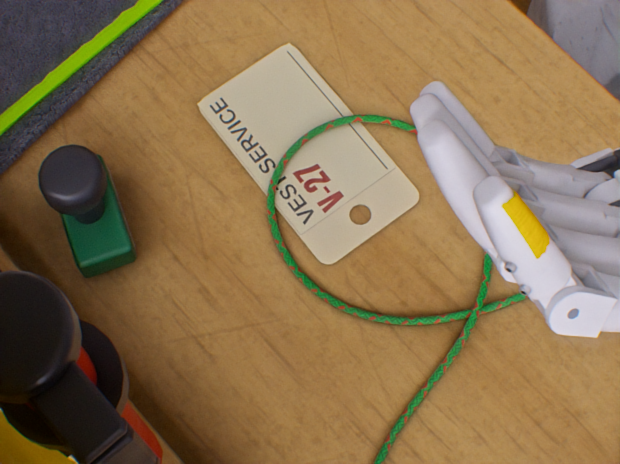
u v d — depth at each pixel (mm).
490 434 514
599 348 527
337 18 592
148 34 591
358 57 583
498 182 235
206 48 587
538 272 242
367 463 511
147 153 567
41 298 176
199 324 535
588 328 255
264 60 582
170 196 558
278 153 563
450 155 246
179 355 530
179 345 532
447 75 579
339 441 515
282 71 579
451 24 589
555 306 248
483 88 576
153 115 574
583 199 299
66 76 576
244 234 551
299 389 524
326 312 536
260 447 515
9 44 584
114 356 209
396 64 582
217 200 557
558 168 314
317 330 533
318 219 551
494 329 532
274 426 518
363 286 541
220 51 586
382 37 587
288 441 515
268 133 567
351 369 527
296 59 581
